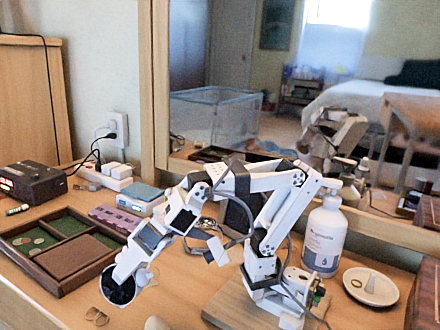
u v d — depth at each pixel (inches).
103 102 42.77
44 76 41.17
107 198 34.89
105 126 39.92
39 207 32.29
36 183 31.84
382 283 24.32
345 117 24.35
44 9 43.87
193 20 28.91
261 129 28.33
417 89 21.39
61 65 42.77
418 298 18.11
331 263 24.29
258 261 18.49
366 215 25.32
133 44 37.17
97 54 40.80
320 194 27.13
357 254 28.15
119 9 36.81
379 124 23.24
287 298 19.91
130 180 37.26
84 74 43.20
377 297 23.13
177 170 34.78
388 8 20.99
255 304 21.10
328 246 23.69
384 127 23.12
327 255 23.98
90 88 43.36
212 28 28.14
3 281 22.79
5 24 49.77
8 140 39.29
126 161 43.71
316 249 24.15
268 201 19.51
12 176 32.73
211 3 27.53
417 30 20.51
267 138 28.26
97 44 40.29
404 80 21.65
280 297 20.66
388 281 24.17
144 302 21.63
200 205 15.93
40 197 32.52
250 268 19.71
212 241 15.92
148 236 15.95
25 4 45.75
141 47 32.27
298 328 19.02
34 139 42.09
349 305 22.47
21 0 45.96
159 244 15.88
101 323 19.84
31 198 31.83
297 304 19.61
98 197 34.98
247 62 27.28
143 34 31.68
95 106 43.86
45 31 45.09
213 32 28.20
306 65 24.79
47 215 29.13
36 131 42.06
